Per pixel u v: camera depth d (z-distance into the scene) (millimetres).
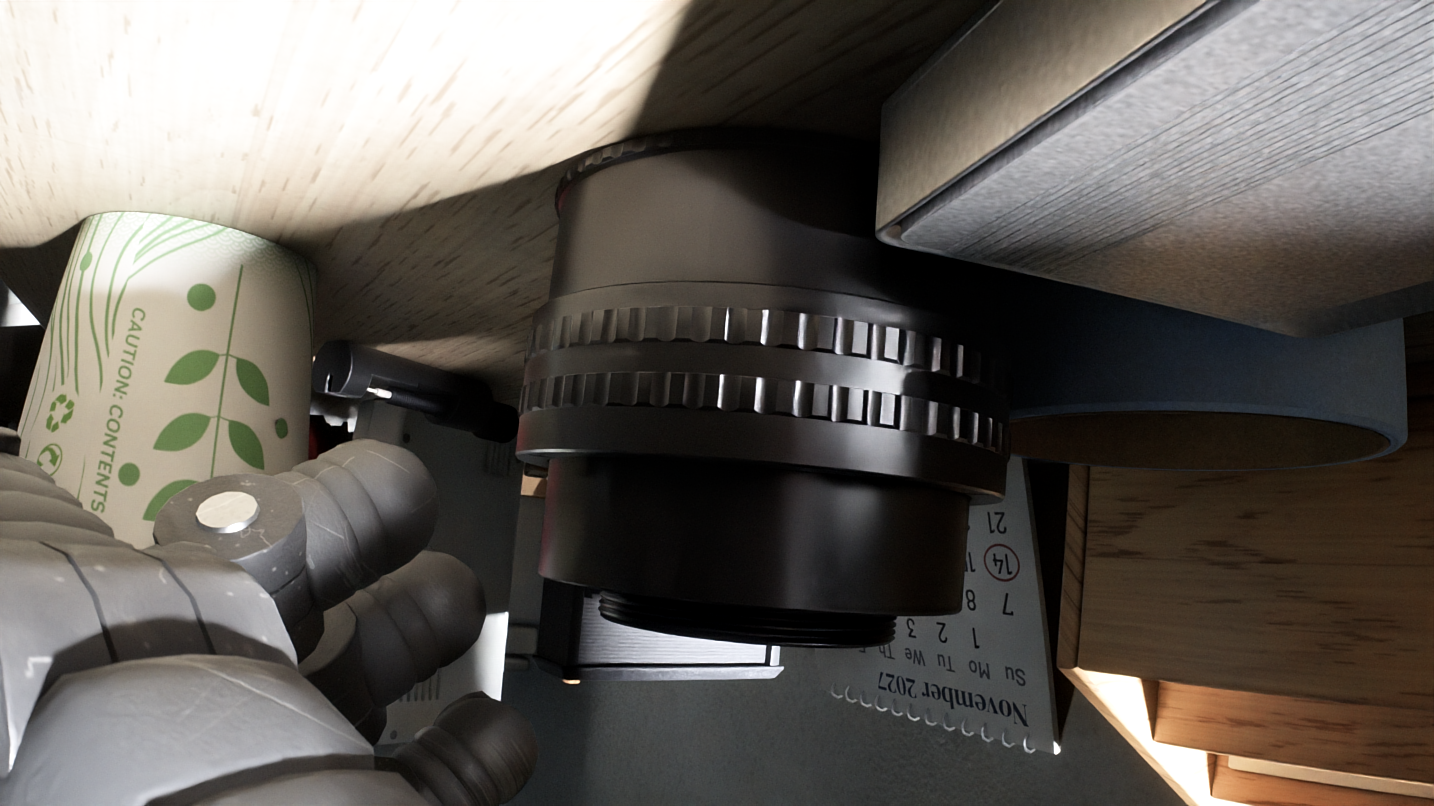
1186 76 55
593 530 108
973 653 365
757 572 100
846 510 103
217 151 122
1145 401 126
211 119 110
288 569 76
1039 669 334
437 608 101
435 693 390
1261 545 196
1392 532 170
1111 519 232
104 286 147
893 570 105
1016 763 468
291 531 75
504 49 91
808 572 101
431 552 108
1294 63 51
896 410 101
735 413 98
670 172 108
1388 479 173
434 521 92
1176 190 73
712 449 98
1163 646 212
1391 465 173
